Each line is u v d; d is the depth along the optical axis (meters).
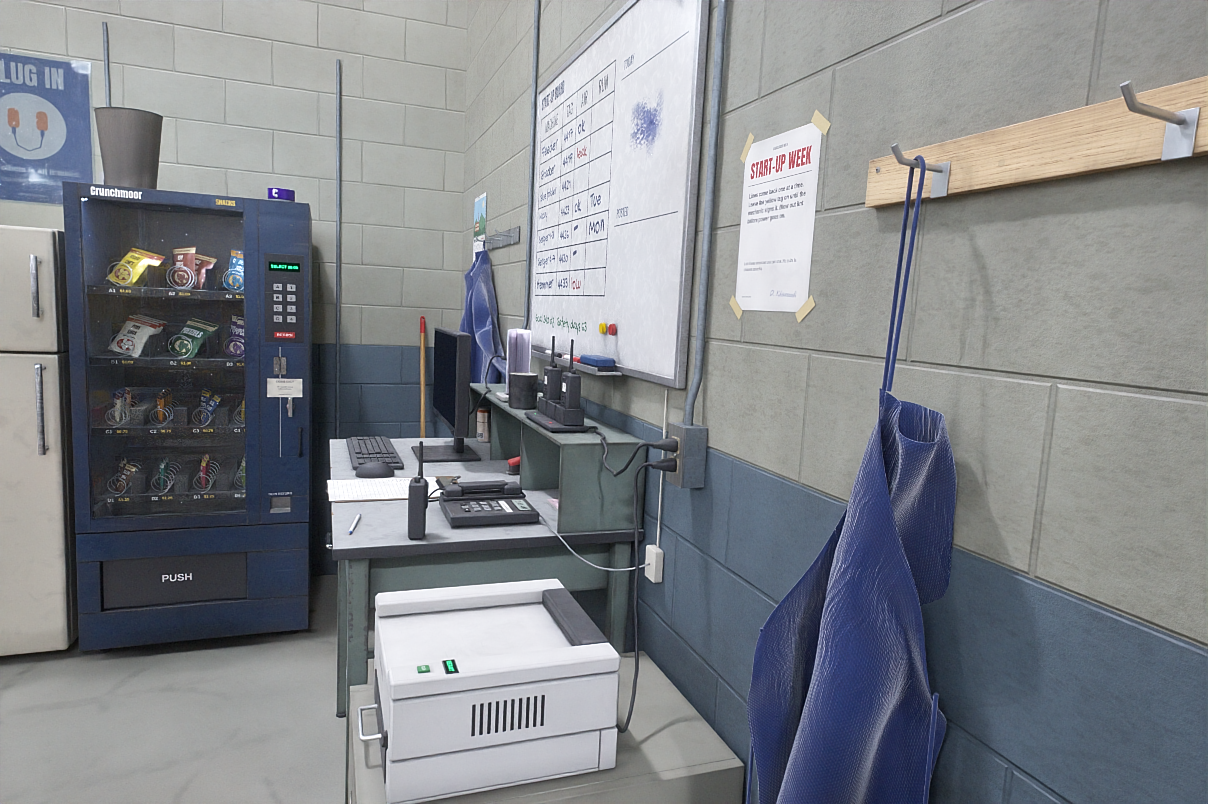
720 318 1.398
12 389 2.839
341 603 2.634
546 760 1.206
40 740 2.487
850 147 1.055
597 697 1.222
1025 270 0.792
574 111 2.167
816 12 1.131
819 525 1.117
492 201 3.316
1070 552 0.744
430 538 1.584
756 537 1.279
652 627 1.683
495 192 3.258
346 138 3.786
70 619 3.058
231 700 2.768
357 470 2.087
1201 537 0.636
